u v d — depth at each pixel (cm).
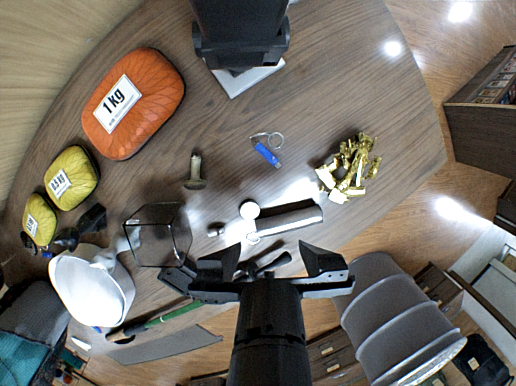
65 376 121.5
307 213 31.0
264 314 12.7
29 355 19.3
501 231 156.1
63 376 126.3
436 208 126.6
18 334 17.4
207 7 7.2
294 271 38.2
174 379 190.2
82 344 46.5
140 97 21.0
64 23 14.3
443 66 91.8
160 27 23.0
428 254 142.6
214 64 14.3
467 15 76.2
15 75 13.2
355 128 30.0
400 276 105.2
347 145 30.8
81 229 25.0
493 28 76.6
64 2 11.6
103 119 21.1
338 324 160.2
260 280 16.4
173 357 166.4
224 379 171.0
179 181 30.8
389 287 99.6
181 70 25.5
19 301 24.4
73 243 22.3
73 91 24.2
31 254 33.7
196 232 33.8
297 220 30.7
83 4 14.1
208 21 8.5
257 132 29.3
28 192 28.6
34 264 34.8
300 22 24.3
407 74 27.3
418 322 71.5
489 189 128.8
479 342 68.8
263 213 33.5
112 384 216.2
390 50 25.9
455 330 58.8
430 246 139.5
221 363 172.6
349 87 27.8
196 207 32.4
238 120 28.5
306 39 25.2
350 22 24.3
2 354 12.6
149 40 23.5
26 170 27.1
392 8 79.9
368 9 23.5
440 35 84.4
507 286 128.8
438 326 64.5
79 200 27.2
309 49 25.7
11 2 5.6
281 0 7.1
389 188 33.9
